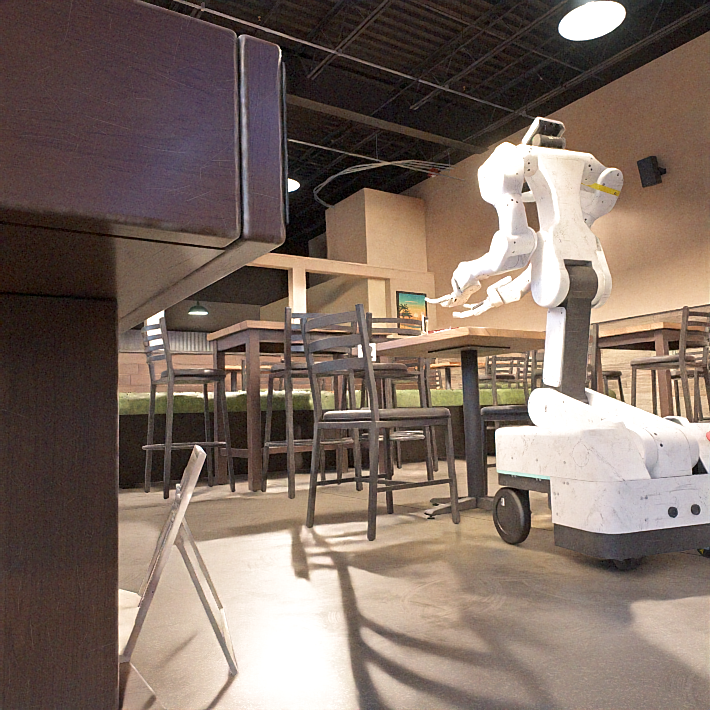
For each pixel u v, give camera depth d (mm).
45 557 746
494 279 9120
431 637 1231
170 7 6727
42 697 730
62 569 755
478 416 2775
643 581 1570
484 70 8252
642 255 7173
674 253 6856
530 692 977
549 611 1364
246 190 573
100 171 503
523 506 2002
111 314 814
